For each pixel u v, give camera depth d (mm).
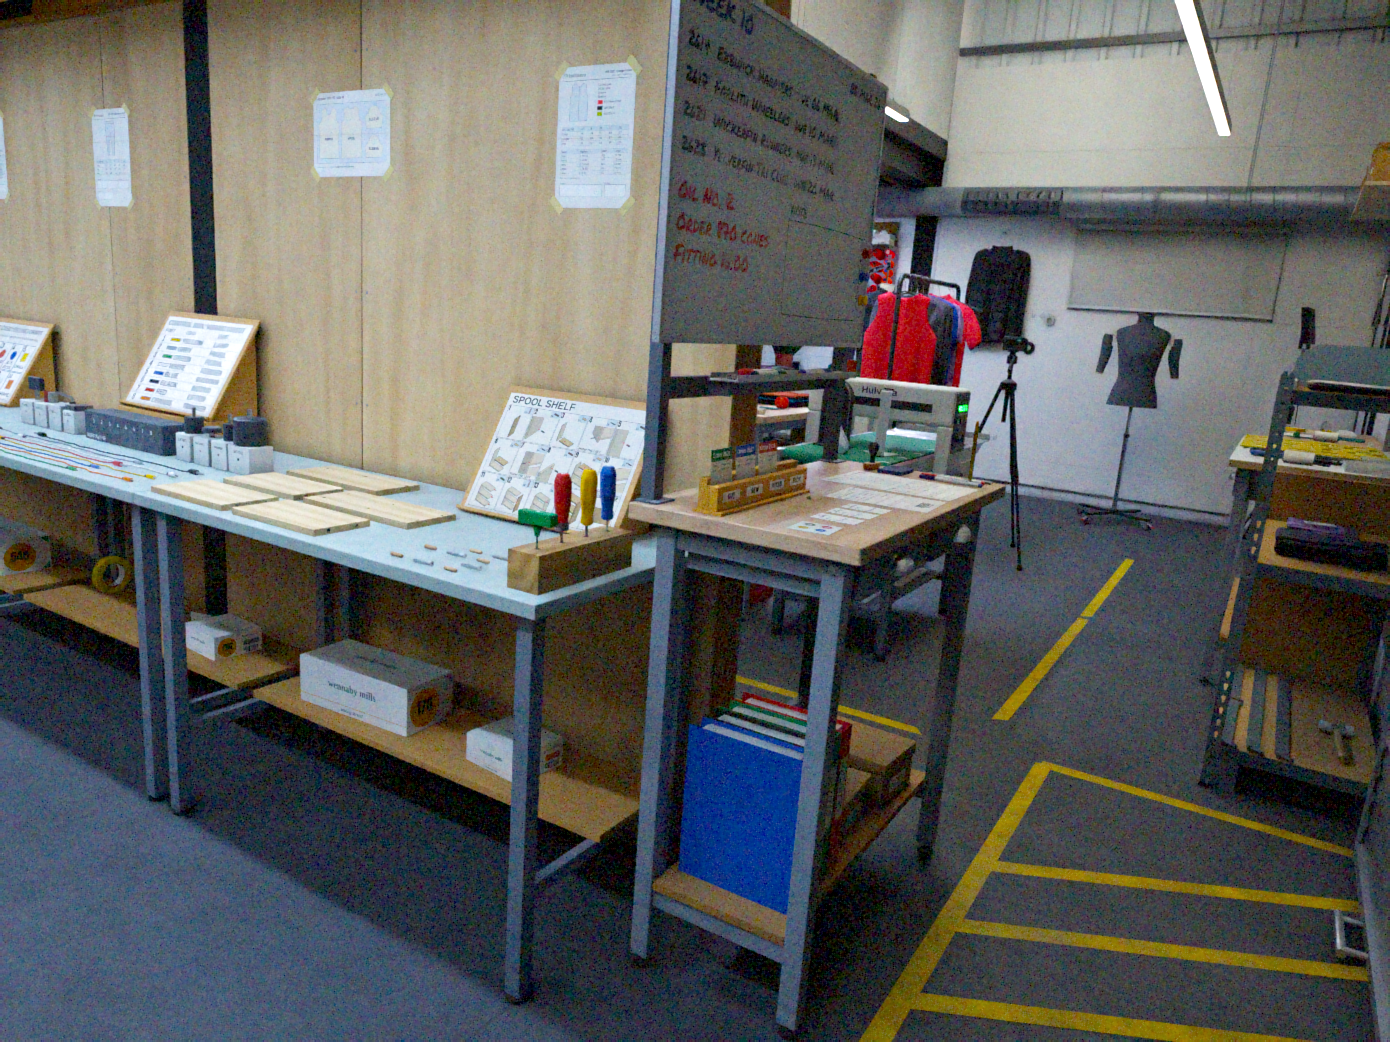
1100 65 7274
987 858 2419
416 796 2514
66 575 3313
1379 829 2403
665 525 1684
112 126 3049
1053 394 7796
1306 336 6103
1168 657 4105
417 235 2426
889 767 2215
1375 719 3325
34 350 3362
